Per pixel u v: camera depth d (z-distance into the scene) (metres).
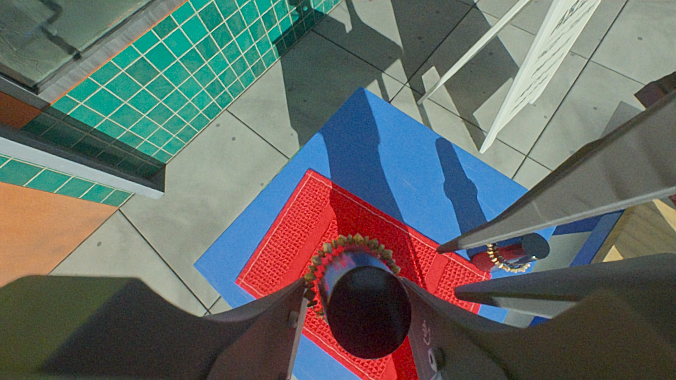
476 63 1.643
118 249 1.376
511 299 0.075
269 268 0.345
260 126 1.583
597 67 1.576
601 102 1.494
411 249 0.342
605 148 0.052
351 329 0.073
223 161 1.517
